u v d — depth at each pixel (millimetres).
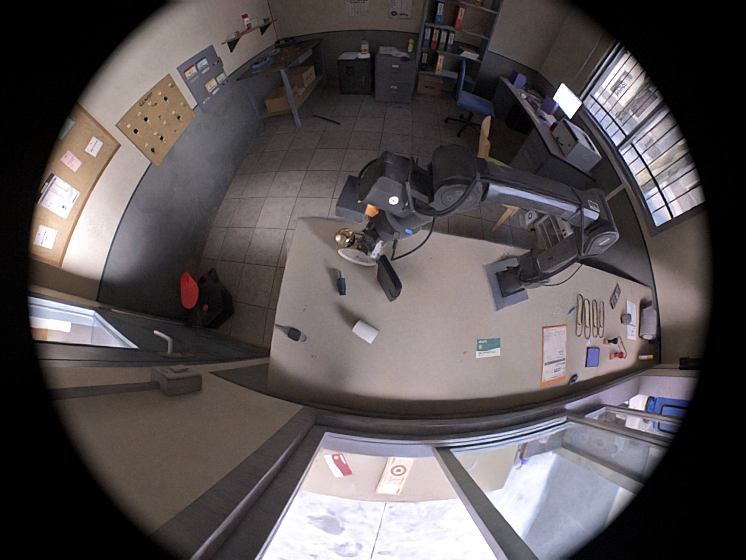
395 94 2116
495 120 2243
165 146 875
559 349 536
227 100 1318
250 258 1655
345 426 433
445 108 2248
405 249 634
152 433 128
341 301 594
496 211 1776
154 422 151
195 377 337
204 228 1642
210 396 342
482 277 611
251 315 1530
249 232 1722
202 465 131
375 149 1964
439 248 635
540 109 1322
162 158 893
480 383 527
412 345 562
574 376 498
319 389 530
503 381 524
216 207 1758
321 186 1834
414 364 548
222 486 115
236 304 1552
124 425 103
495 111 2137
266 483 164
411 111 2190
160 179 957
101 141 359
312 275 614
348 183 327
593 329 543
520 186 185
